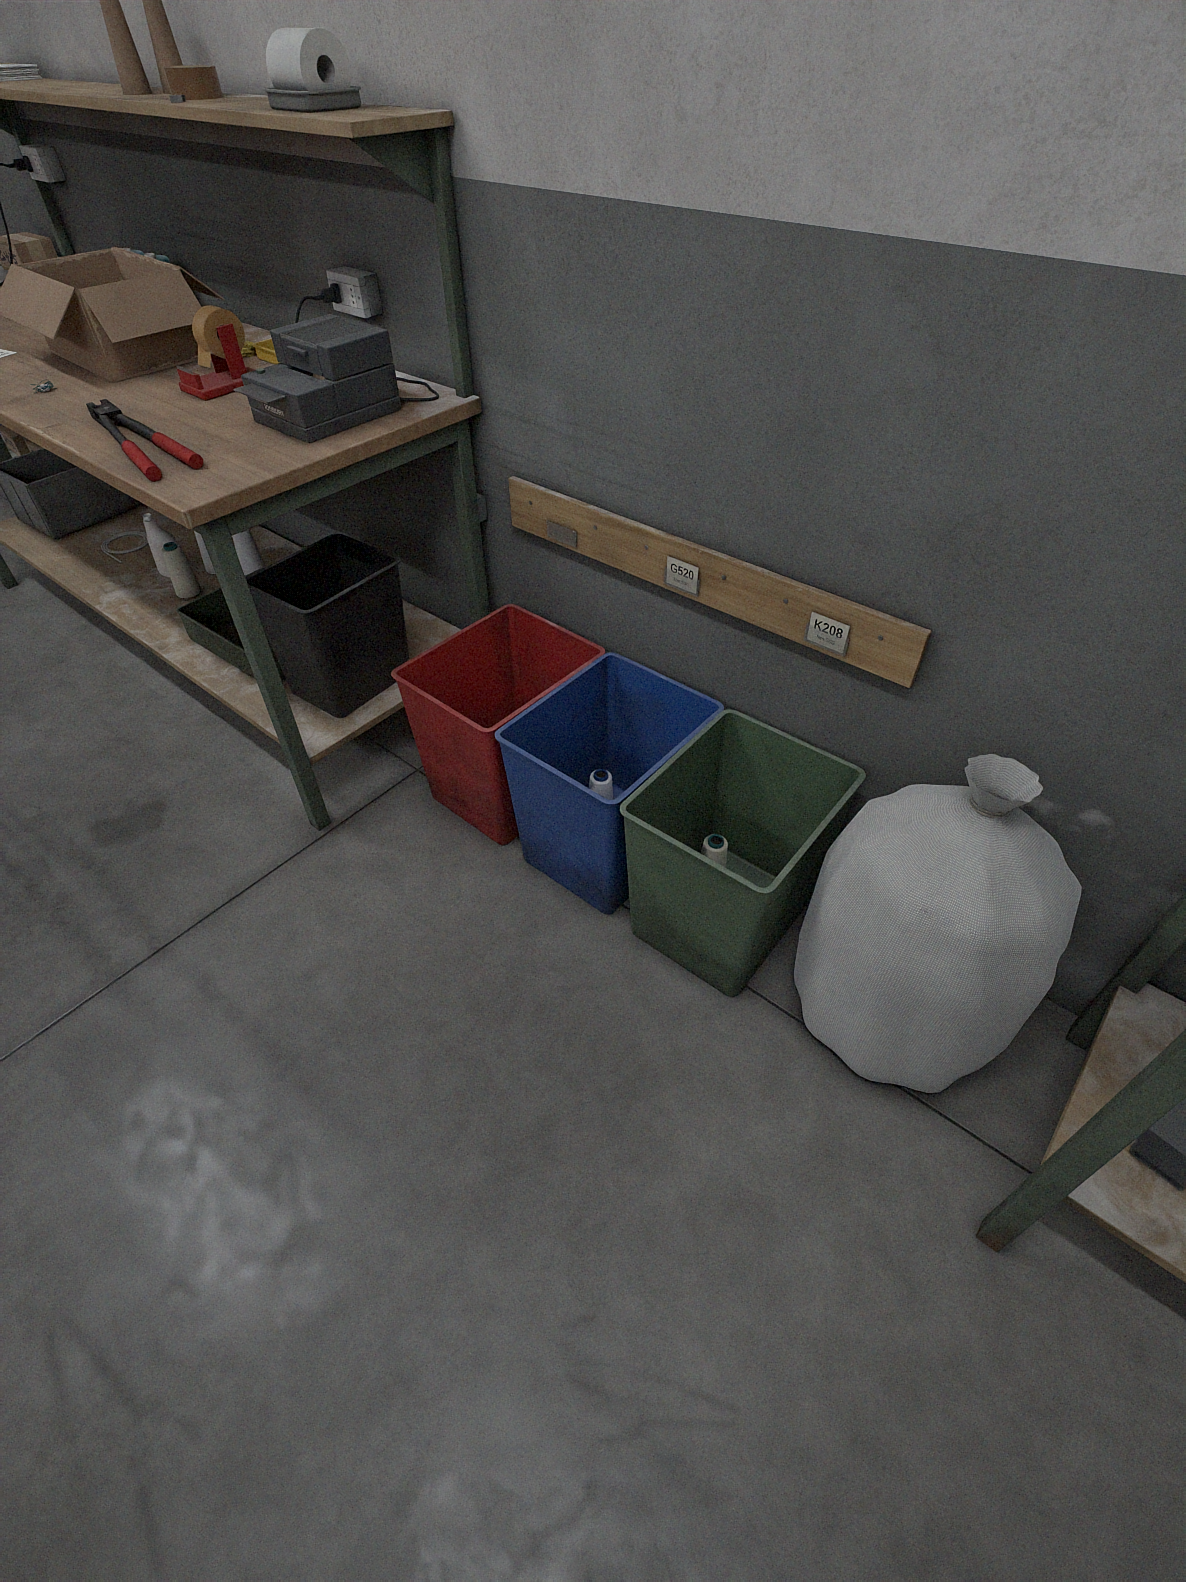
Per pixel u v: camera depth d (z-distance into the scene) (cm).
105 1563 111.0
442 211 156.6
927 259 112.0
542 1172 147.5
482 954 181.4
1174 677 120.9
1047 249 102.9
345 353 160.5
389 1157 149.7
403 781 221.9
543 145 139.6
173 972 178.8
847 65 105.8
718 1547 111.6
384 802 216.2
